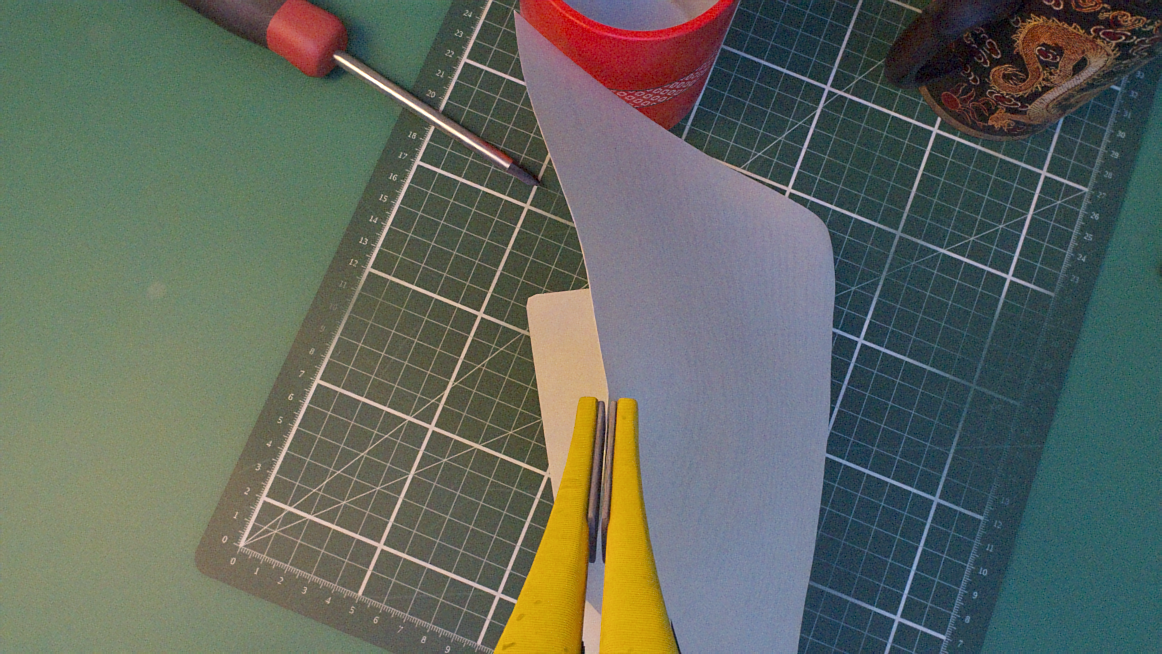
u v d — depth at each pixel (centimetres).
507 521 36.6
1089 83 34.2
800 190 39.5
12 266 37.7
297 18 37.4
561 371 37.4
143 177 38.6
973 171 40.0
